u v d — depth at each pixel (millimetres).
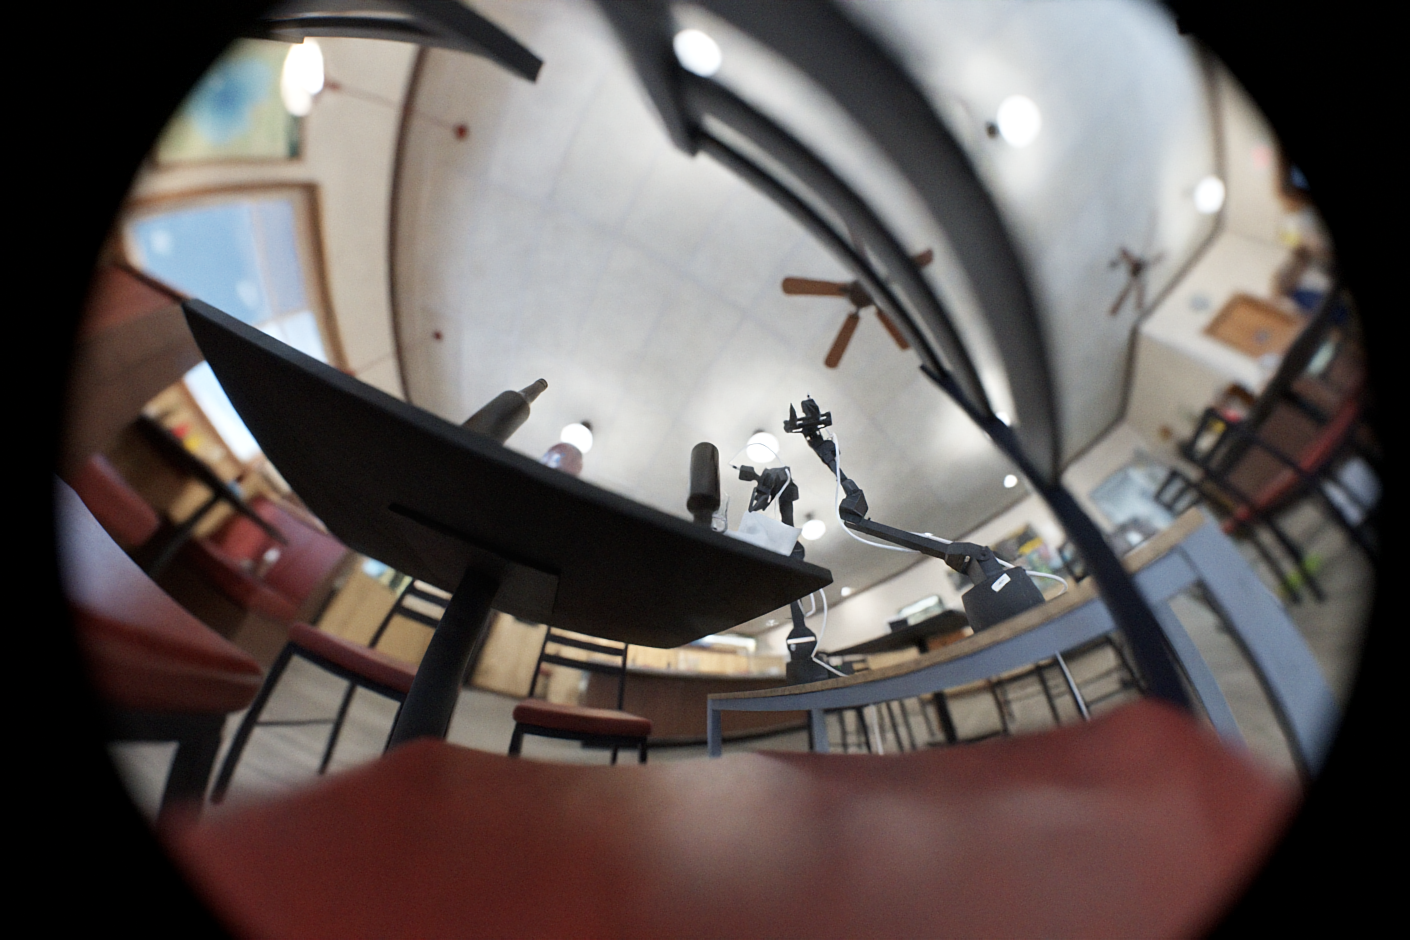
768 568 372
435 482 227
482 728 1346
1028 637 145
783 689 436
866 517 3861
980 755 86
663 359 2106
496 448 220
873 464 3037
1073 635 110
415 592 654
